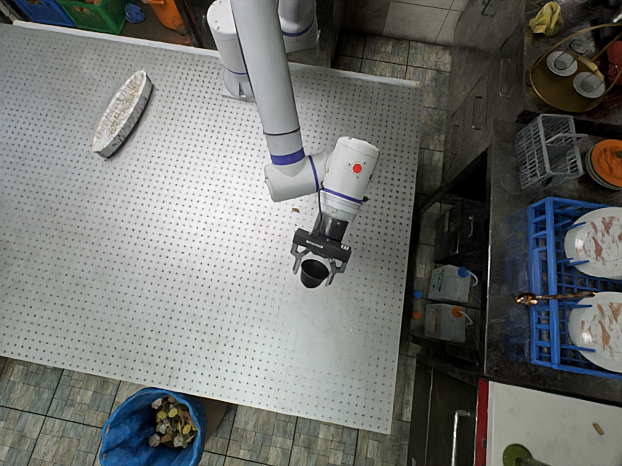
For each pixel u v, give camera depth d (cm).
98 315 100.9
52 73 126.0
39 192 112.2
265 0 53.7
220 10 96.4
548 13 109.8
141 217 109.9
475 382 101.9
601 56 112.0
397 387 164.6
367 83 125.5
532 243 95.3
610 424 84.1
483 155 121.4
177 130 119.3
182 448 137.9
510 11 131.8
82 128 119.3
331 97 123.6
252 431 158.9
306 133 119.2
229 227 109.1
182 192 112.5
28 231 108.3
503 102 123.4
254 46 57.2
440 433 118.3
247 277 104.4
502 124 108.9
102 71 126.4
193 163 115.6
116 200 112.1
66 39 130.7
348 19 219.7
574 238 94.3
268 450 156.6
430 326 163.5
